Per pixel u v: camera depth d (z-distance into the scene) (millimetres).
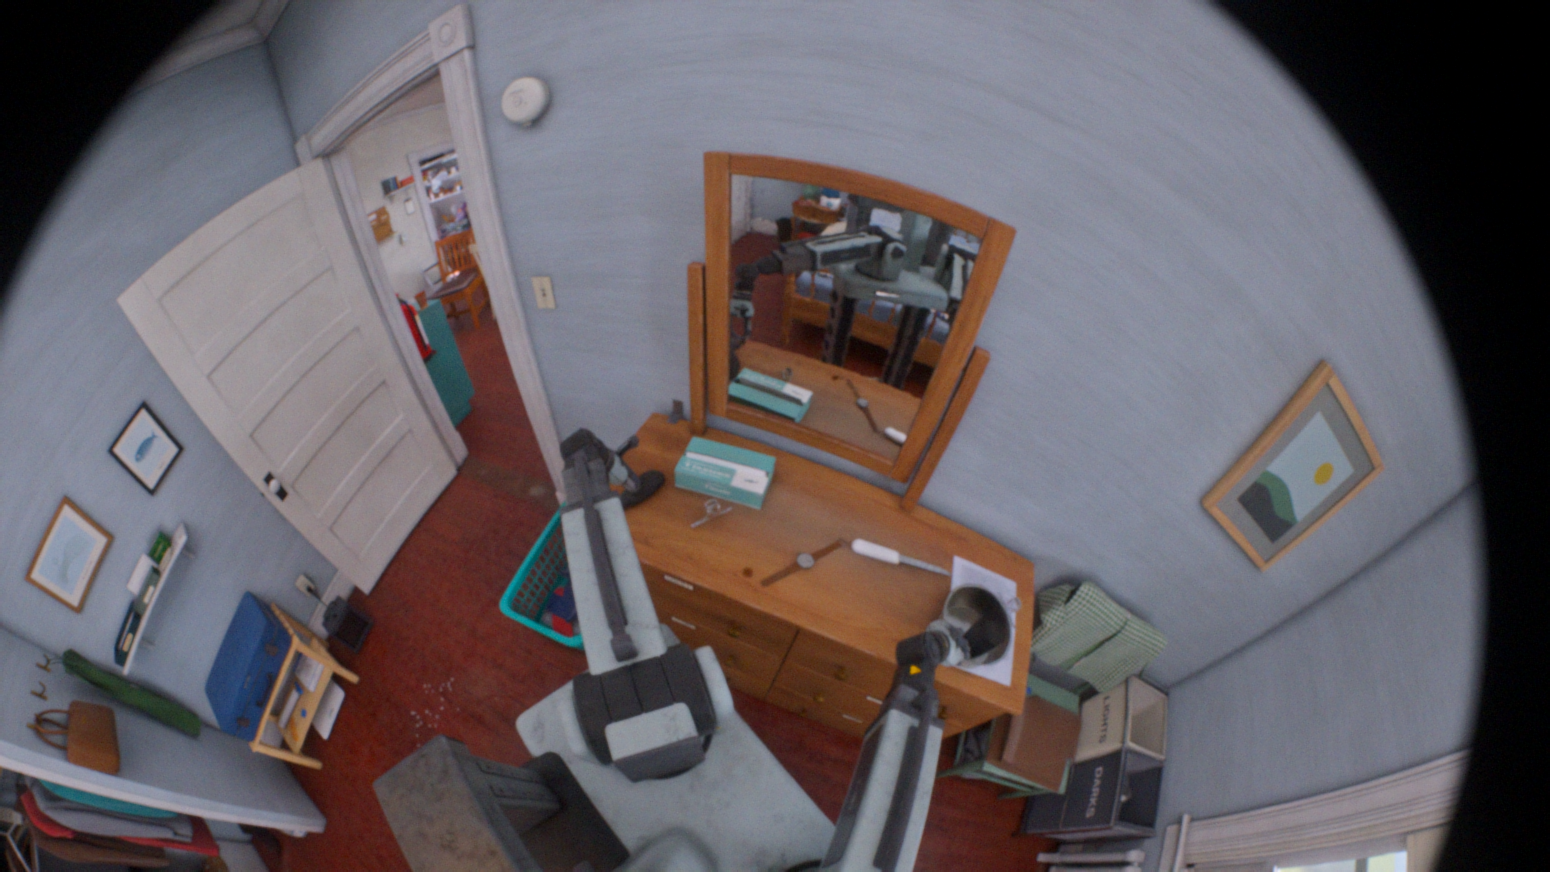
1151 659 857
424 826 269
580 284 910
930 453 892
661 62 319
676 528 1040
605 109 432
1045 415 693
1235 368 264
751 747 570
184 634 750
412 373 1588
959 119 277
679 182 589
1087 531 849
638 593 502
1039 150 248
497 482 2183
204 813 541
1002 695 856
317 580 1595
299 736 1312
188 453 618
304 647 1251
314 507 1326
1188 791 700
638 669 438
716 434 1186
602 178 605
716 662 450
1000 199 375
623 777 547
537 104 397
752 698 1702
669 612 1234
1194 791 669
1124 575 860
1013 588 986
